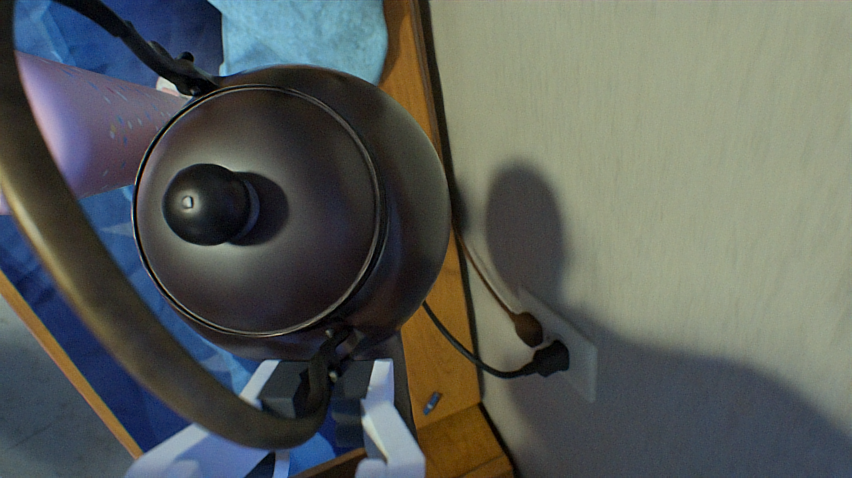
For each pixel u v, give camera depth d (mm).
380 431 75
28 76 122
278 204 92
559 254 278
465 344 558
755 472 166
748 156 132
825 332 124
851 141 104
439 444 601
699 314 172
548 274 303
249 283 94
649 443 236
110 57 298
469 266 519
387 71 380
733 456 175
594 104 199
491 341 519
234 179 83
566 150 234
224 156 92
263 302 96
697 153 151
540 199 282
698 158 151
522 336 338
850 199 108
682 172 160
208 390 54
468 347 562
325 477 580
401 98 395
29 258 325
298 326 106
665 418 215
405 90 394
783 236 129
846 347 119
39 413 538
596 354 266
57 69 138
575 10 193
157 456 68
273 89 106
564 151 236
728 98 133
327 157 97
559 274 286
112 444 596
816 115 110
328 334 109
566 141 231
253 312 98
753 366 153
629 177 190
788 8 110
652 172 175
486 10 279
